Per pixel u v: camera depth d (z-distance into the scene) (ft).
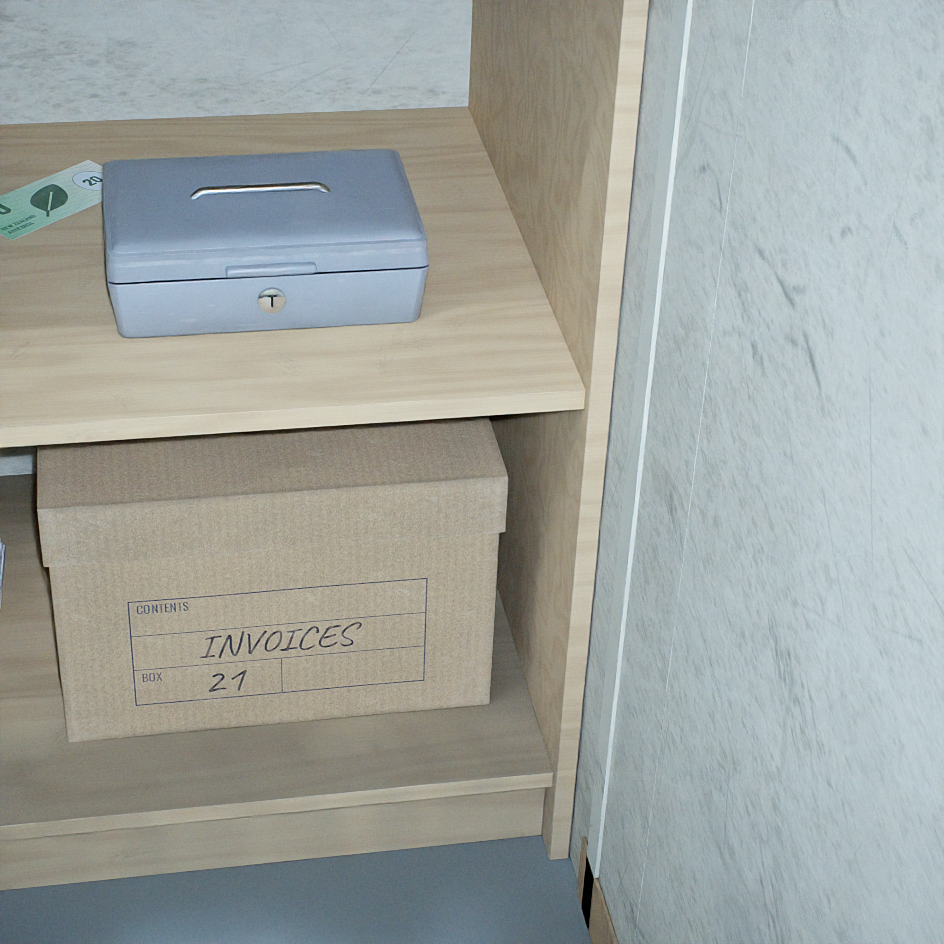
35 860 5.605
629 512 4.785
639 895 5.016
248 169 5.250
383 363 4.983
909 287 3.007
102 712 5.646
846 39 3.192
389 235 4.992
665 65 4.246
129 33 5.950
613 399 4.920
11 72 5.955
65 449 5.425
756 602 3.876
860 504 3.277
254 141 6.009
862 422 3.241
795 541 3.618
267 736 5.747
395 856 5.821
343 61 6.125
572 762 5.614
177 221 4.993
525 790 5.794
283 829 5.709
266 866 5.768
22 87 5.988
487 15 5.856
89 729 5.673
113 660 5.544
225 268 4.937
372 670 5.739
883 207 3.087
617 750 5.145
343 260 4.984
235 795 5.543
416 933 5.580
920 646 3.063
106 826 5.480
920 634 3.060
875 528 3.217
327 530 5.396
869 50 3.098
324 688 5.744
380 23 6.075
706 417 4.127
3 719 5.762
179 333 5.038
